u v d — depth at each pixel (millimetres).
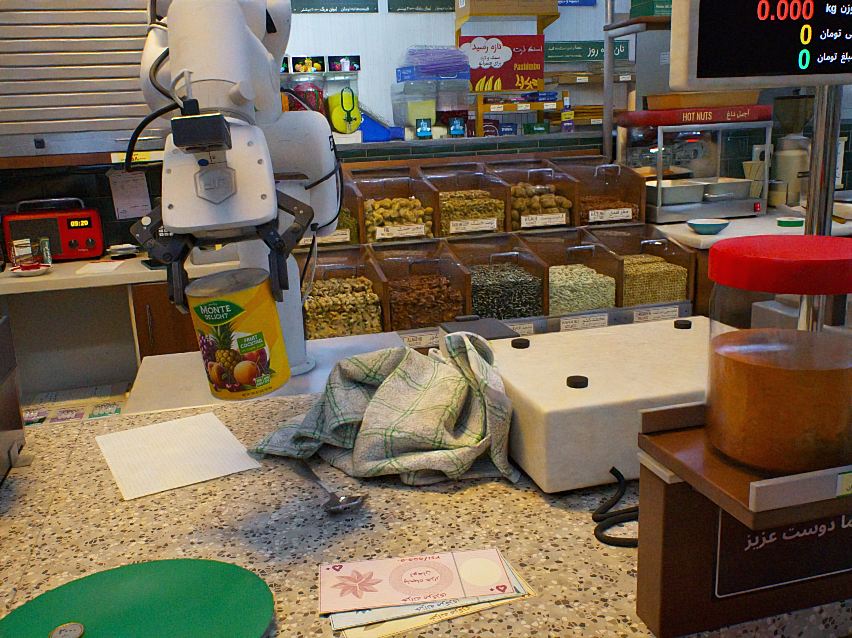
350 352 1442
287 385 1275
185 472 889
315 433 901
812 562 593
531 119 5584
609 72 2744
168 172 739
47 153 2200
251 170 724
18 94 2154
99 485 869
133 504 821
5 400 926
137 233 726
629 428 781
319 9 5059
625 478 794
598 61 5558
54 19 2132
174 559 686
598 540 713
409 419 862
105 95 2204
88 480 882
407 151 2659
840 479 471
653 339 969
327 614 623
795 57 731
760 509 461
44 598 638
